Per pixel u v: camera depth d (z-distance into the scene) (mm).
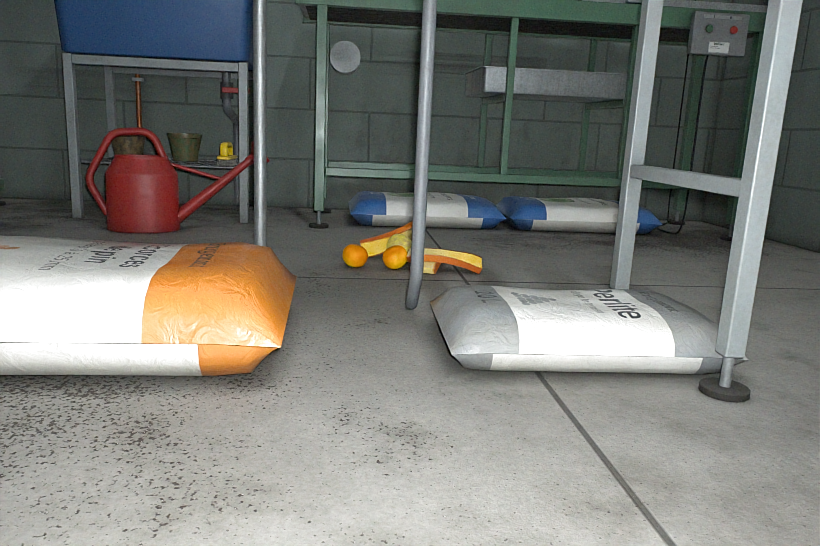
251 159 2184
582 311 1068
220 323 896
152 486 666
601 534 619
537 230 2540
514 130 2911
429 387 953
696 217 3071
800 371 1091
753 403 948
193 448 746
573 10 2281
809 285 1767
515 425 842
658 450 792
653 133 2967
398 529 613
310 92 2802
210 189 2174
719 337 969
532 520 637
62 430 774
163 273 951
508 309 1051
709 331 1028
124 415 820
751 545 613
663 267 1925
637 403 929
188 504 638
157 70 2633
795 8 853
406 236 1822
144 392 891
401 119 2859
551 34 2700
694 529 634
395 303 1399
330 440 780
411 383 965
